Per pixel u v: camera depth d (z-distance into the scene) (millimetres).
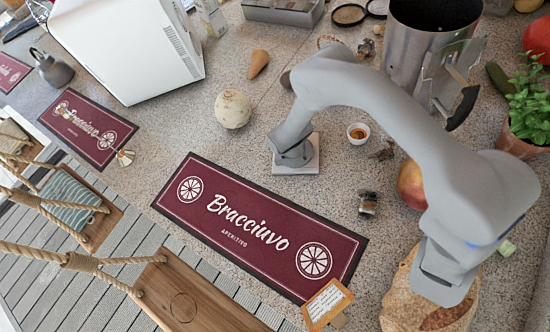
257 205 759
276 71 995
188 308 972
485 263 575
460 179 226
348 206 705
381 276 612
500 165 223
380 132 783
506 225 215
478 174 223
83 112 1149
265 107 925
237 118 829
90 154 1013
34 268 1946
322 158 786
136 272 1748
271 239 705
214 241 738
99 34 790
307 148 770
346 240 662
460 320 475
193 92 1045
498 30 860
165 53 898
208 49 1153
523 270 551
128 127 1033
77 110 1167
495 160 228
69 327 1672
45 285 1857
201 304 969
